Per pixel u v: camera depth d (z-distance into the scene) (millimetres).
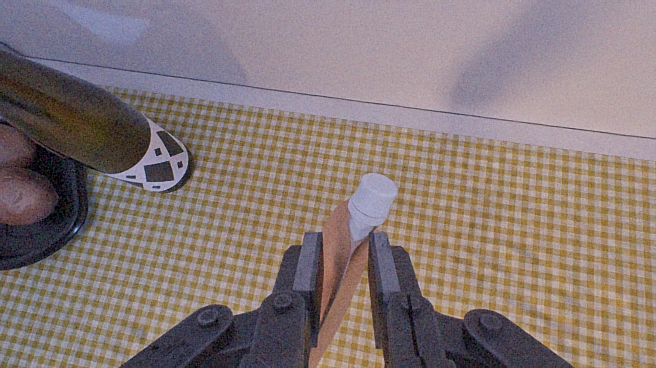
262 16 335
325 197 438
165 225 446
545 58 320
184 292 423
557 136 434
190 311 417
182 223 444
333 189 439
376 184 130
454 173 432
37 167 480
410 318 85
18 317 432
